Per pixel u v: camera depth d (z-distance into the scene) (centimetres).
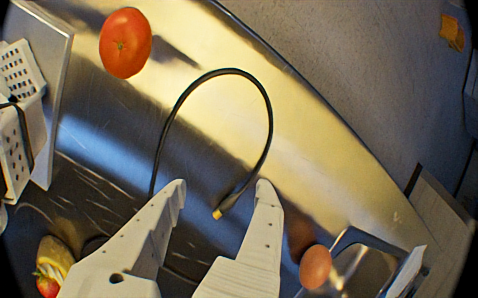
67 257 24.2
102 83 20.6
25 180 11.4
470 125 239.6
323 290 83.6
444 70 180.0
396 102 164.2
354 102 148.9
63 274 22.5
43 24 14.8
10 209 20.3
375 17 130.6
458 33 151.5
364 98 150.7
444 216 160.1
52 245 22.9
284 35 119.5
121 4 18.7
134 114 22.8
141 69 19.5
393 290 78.9
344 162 33.8
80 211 24.4
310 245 38.6
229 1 106.1
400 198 45.7
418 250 73.3
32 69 14.6
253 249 7.3
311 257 35.0
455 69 190.9
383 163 185.0
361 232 43.0
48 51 15.9
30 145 12.3
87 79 19.9
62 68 17.3
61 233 24.5
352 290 80.6
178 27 21.2
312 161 31.6
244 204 30.7
